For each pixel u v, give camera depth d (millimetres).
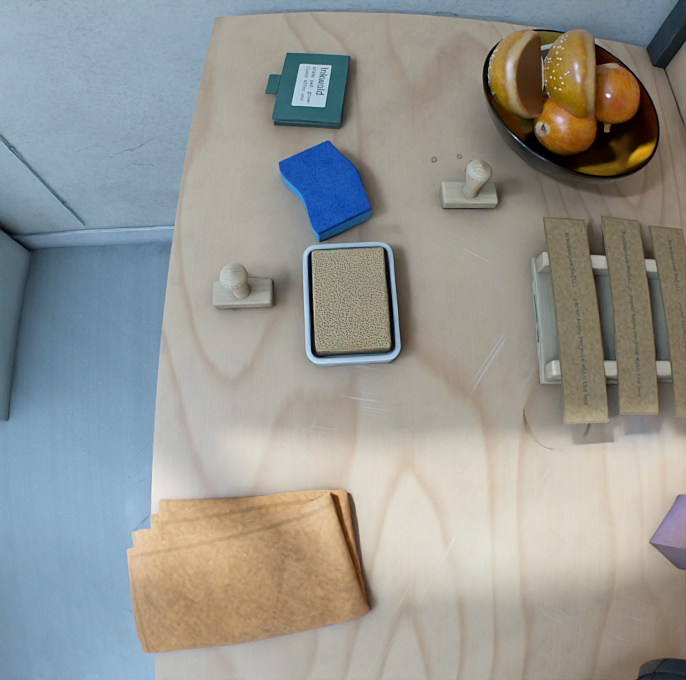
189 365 520
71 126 933
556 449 501
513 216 561
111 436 1385
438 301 537
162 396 513
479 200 543
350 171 542
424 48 620
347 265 510
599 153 562
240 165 575
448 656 452
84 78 795
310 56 595
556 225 521
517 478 494
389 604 466
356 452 501
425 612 464
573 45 444
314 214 530
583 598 464
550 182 572
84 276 1497
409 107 595
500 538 481
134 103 886
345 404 512
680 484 490
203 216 559
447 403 512
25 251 1476
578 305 500
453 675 447
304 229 555
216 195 566
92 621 1254
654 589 463
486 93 501
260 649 454
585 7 631
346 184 538
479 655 452
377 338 493
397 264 546
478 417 509
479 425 507
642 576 467
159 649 441
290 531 471
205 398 513
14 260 1415
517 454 500
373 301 501
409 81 605
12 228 1382
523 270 546
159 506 479
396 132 586
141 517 1333
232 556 462
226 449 501
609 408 510
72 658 1222
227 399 512
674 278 509
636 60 628
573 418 474
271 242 552
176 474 494
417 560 476
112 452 1374
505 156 580
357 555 471
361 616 452
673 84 612
